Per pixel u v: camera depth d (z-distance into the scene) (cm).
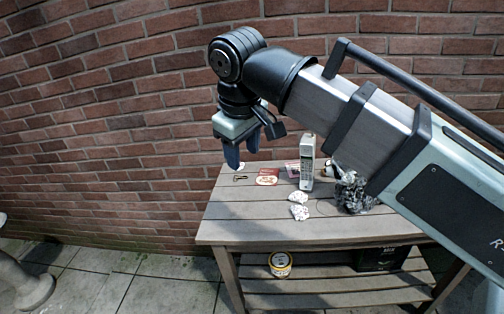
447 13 64.9
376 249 93.9
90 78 88.6
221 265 77.1
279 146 100.5
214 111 93.8
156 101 93.1
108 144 107.1
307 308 93.9
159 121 98.1
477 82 75.7
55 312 116.6
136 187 121.1
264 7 71.1
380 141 21.6
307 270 110.7
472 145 19.6
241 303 92.8
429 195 20.1
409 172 20.5
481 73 73.5
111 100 94.2
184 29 76.9
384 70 20.6
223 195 85.0
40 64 85.8
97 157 112.1
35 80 90.1
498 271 18.8
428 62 74.5
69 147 110.2
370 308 107.3
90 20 75.5
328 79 24.3
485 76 74.1
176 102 92.7
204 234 69.3
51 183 127.6
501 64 70.7
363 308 108.1
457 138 19.4
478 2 61.5
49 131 105.3
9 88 93.0
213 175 112.0
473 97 78.8
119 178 118.7
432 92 19.0
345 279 103.3
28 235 167.9
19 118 102.6
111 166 114.6
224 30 76.4
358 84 82.7
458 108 18.3
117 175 117.7
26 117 101.9
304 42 76.5
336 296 96.7
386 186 22.5
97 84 90.0
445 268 117.3
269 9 71.3
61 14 74.3
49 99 95.2
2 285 133.6
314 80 23.5
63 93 93.2
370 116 21.0
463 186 17.7
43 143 110.1
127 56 83.2
